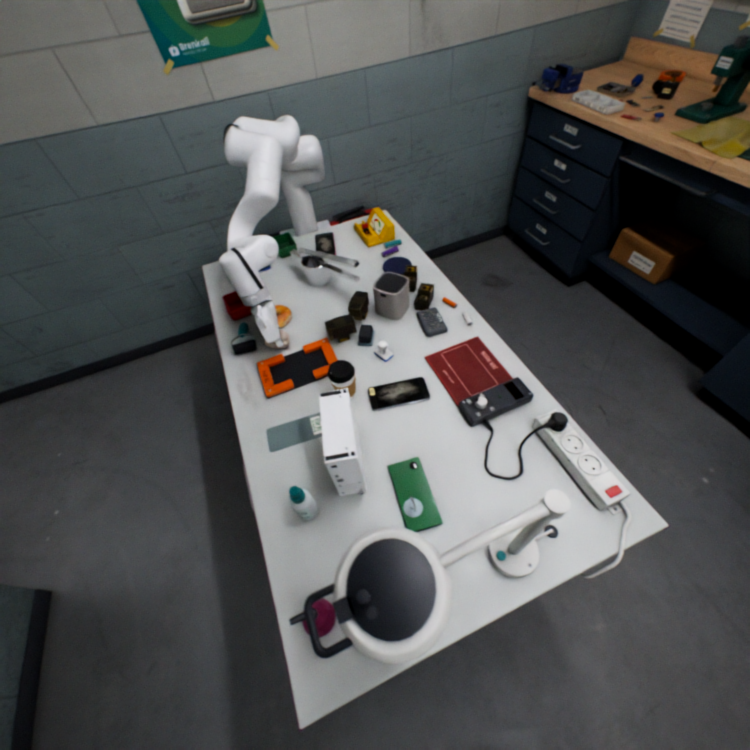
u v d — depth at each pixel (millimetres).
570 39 1938
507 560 688
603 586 1363
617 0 1900
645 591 1345
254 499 822
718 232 1972
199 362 2210
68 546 1617
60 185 1554
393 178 2089
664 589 1345
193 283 2071
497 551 698
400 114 1863
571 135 1870
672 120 1591
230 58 1476
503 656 1266
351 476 739
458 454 847
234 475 1751
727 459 1607
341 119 1776
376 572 460
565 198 2036
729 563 1379
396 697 1226
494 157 2245
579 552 706
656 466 1611
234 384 1026
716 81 1498
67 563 1575
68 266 1775
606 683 1208
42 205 1579
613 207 1935
